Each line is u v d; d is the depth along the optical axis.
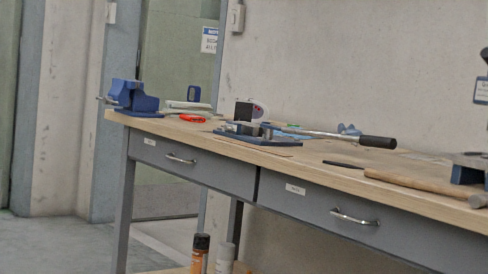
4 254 3.396
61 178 4.231
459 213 1.334
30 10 4.027
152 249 3.756
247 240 2.962
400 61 2.322
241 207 2.893
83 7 4.132
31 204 4.137
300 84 2.709
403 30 2.314
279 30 2.811
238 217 2.892
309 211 1.743
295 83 2.732
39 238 3.726
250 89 2.956
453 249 1.408
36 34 3.974
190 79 4.365
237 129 2.025
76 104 4.210
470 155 1.653
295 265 2.721
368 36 2.435
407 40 2.300
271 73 2.848
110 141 4.121
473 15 2.104
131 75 4.135
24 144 4.080
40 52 4.007
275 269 2.816
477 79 1.602
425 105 2.240
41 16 3.974
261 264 2.886
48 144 4.140
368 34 2.435
